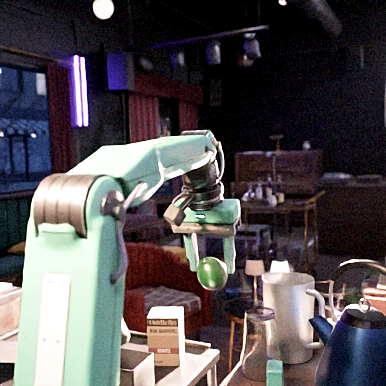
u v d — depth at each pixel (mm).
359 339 844
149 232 7061
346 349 853
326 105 8283
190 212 799
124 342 1388
